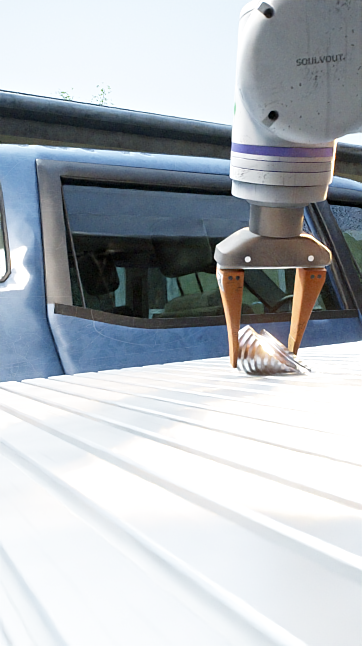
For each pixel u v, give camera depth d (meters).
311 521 0.170
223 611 0.128
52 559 0.155
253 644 0.119
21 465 0.295
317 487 0.206
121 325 1.135
